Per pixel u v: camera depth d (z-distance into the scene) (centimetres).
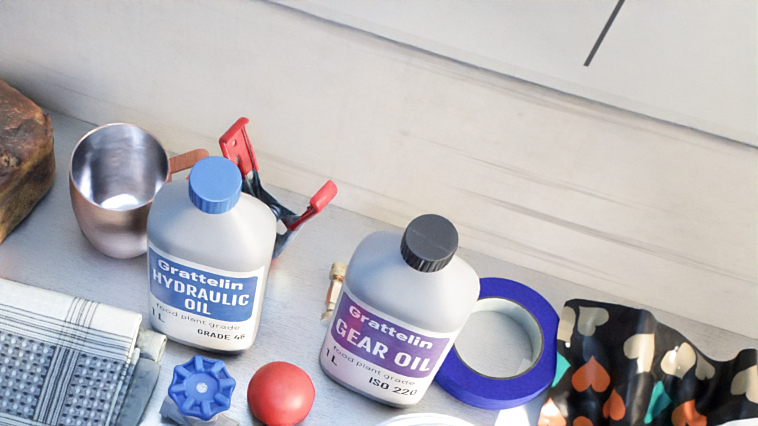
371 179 104.7
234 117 103.6
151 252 91.2
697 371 100.9
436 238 82.1
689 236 96.8
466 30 82.3
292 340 104.9
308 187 109.3
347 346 96.1
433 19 82.5
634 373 98.7
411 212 107.1
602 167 92.8
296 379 98.2
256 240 87.1
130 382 101.5
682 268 101.0
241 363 104.0
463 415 102.8
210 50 96.6
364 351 95.2
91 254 107.3
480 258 108.4
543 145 92.8
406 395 99.6
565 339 102.8
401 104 94.2
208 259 88.2
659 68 79.6
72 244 107.6
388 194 105.8
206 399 93.6
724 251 97.1
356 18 85.0
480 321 106.1
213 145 108.7
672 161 89.6
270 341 104.8
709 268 99.8
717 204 92.3
